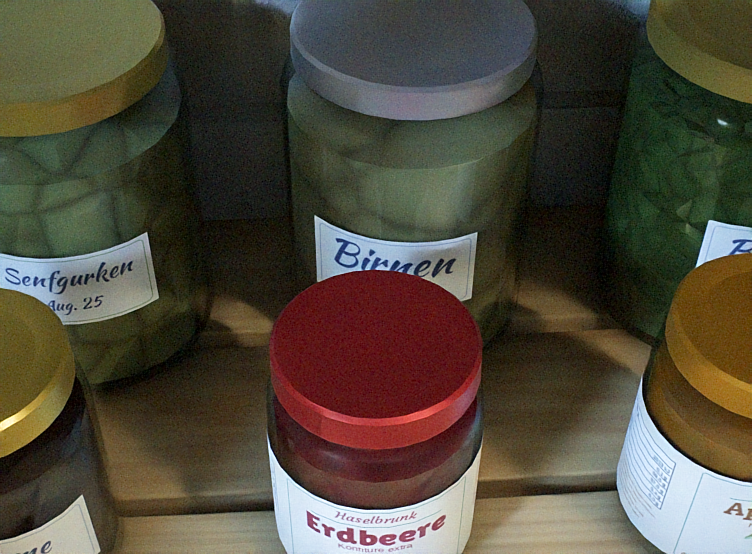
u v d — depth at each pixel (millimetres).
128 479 441
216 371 484
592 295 520
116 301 436
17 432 330
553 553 418
